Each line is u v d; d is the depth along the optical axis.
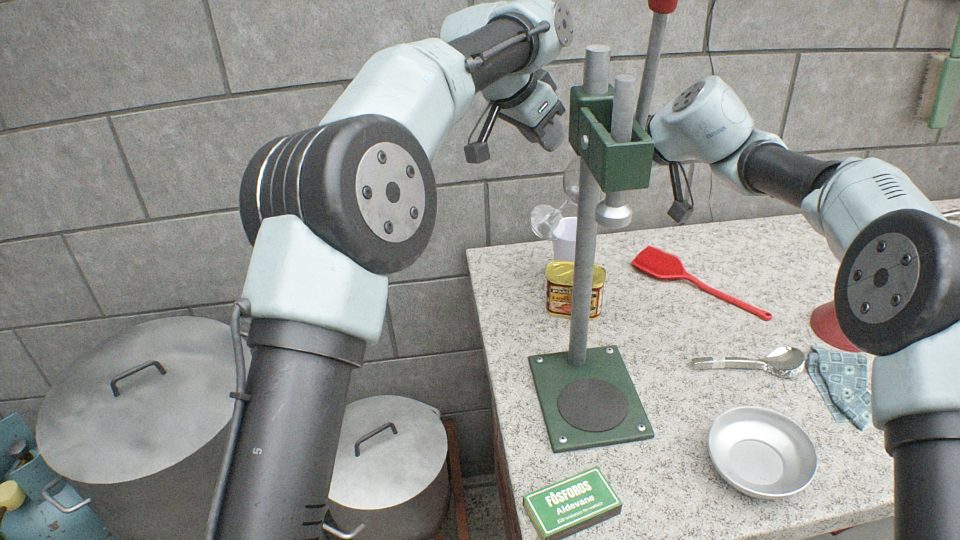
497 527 1.611
